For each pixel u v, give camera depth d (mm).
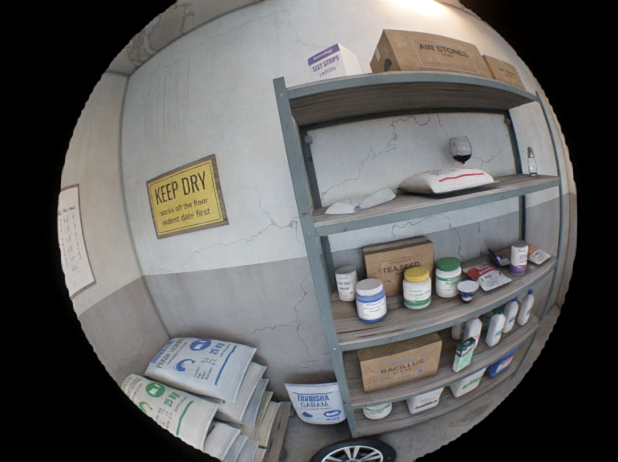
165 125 1038
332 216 684
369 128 972
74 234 607
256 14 885
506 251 944
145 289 1208
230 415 678
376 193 807
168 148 1059
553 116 716
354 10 847
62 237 444
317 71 678
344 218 620
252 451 592
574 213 726
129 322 945
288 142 594
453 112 907
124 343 811
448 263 775
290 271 1112
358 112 909
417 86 638
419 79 533
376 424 865
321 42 908
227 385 759
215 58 954
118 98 945
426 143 959
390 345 828
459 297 743
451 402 811
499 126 891
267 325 1180
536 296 1022
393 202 725
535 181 537
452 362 810
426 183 653
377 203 757
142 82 996
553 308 960
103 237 902
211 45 938
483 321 933
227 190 1070
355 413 1002
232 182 1062
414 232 1032
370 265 911
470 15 689
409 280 768
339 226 624
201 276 1165
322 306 665
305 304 1137
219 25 906
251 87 976
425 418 777
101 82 590
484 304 632
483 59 536
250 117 1003
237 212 1084
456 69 559
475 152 938
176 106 1016
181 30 845
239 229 1098
